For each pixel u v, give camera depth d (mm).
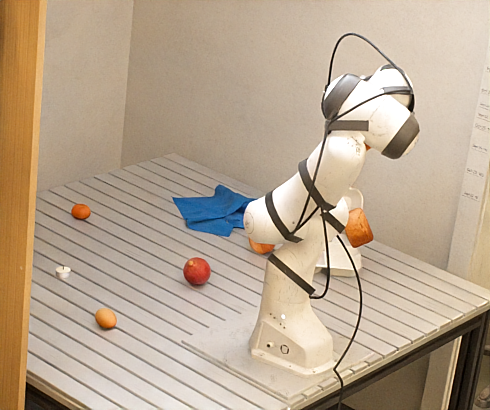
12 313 2898
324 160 2921
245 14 4237
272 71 4216
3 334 2936
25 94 2705
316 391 3123
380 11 3898
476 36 3707
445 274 3773
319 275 3678
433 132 3871
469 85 3757
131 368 3122
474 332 3707
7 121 2761
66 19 4351
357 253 3766
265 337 3202
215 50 4354
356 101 2903
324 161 2922
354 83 2914
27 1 2637
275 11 4154
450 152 3848
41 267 3538
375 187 4053
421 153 3915
